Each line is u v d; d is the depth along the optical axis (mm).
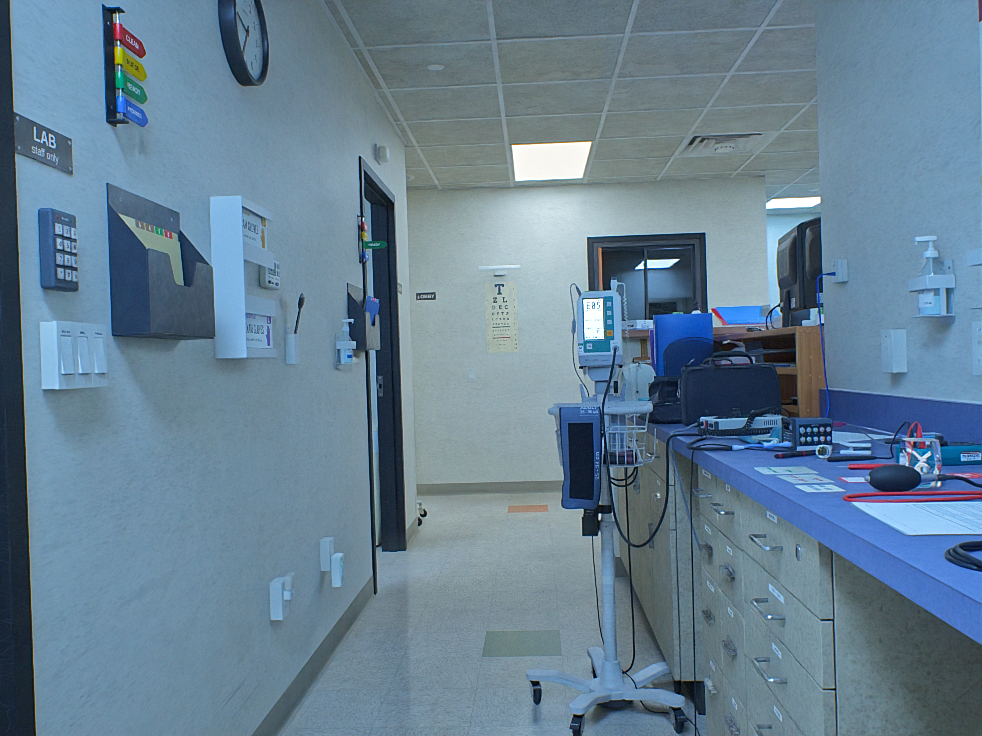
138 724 1707
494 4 3493
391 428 5065
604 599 2709
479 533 5537
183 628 1935
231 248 2170
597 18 3672
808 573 1282
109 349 1639
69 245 1454
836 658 1232
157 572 1813
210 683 2082
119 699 1634
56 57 1486
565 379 7131
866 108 2396
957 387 1930
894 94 2211
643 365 3861
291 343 2796
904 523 1075
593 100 4837
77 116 1549
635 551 3604
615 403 2681
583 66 4269
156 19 1896
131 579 1697
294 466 2860
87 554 1535
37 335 1402
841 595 1231
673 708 2520
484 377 7162
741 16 3701
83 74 1575
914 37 2087
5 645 1293
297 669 2819
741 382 2626
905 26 2135
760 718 1596
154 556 1802
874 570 977
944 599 809
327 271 3411
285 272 2828
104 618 1588
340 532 3490
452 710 2731
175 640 1891
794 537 1346
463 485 7174
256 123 2575
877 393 2374
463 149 5854
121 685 1643
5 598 1293
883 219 2305
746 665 1693
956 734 1225
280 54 2852
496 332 7152
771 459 1780
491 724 2616
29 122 1395
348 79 3936
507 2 3478
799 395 2811
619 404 2678
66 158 1503
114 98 1685
